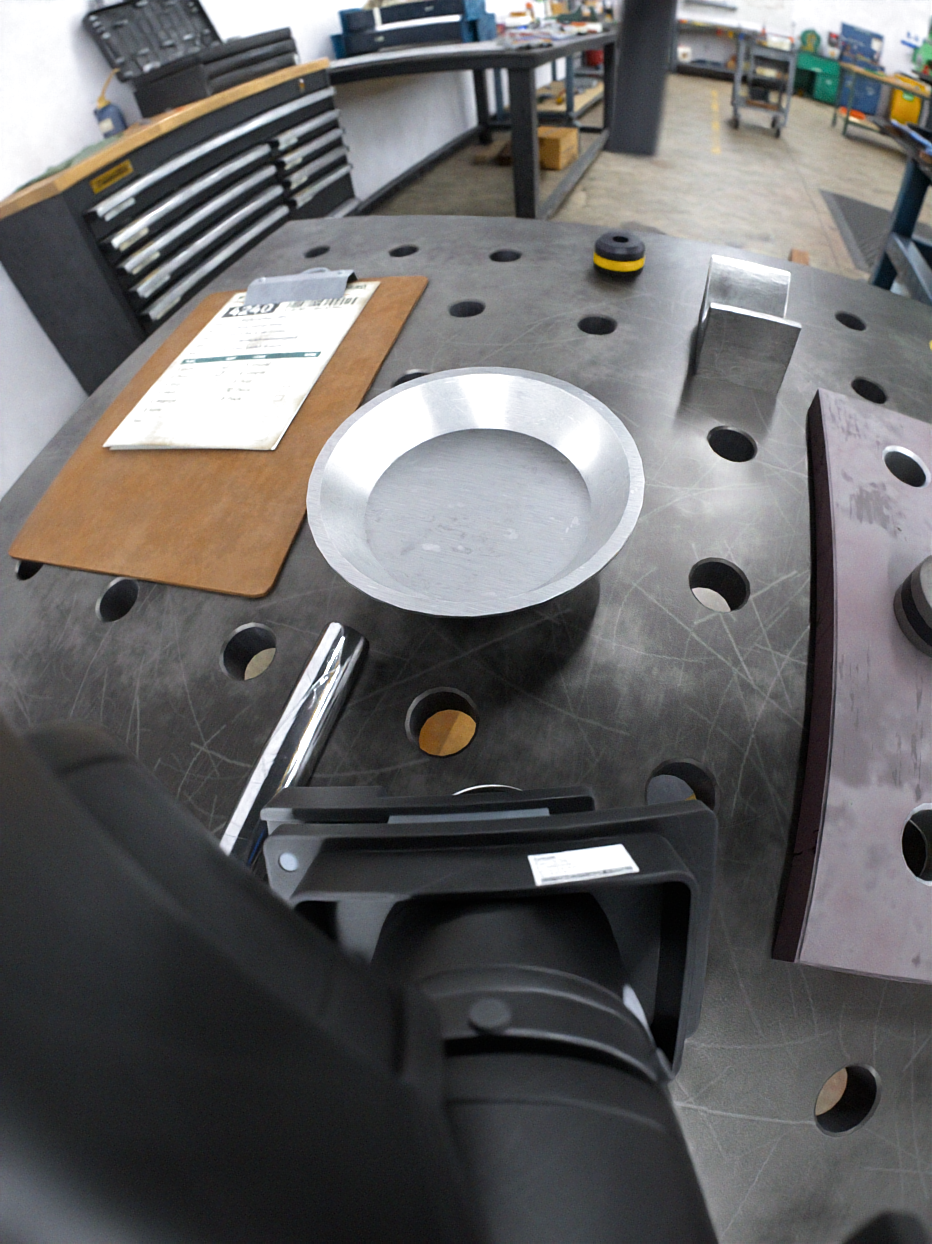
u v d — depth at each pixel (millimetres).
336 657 212
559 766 201
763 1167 113
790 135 3496
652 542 247
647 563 242
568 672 220
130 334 1142
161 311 1145
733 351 283
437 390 267
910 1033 125
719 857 175
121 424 342
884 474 230
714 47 5314
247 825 180
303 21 1545
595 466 245
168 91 1034
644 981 111
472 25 1548
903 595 186
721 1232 101
